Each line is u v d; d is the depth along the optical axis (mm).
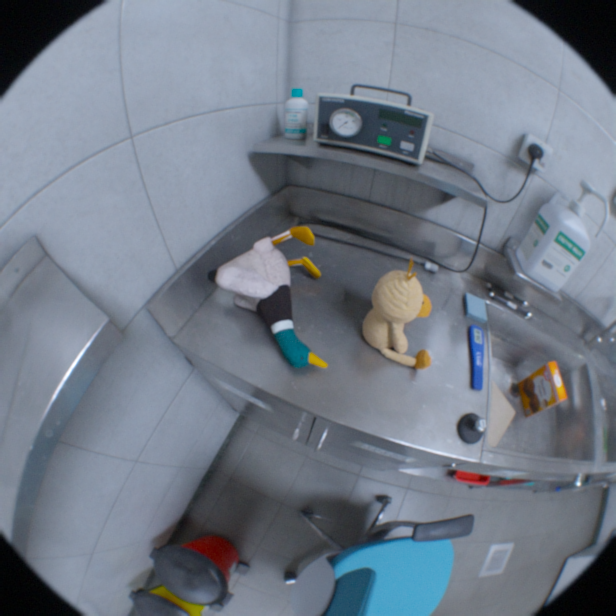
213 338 493
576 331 528
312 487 977
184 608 258
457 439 365
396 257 684
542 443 482
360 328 524
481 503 817
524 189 390
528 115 229
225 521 819
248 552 716
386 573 367
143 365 427
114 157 204
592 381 396
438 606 368
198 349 474
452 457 346
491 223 526
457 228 600
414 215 642
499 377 671
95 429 303
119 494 361
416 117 294
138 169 256
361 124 342
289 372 455
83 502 231
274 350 483
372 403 419
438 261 699
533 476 337
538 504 668
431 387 438
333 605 186
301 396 426
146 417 464
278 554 724
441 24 144
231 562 569
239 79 309
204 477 902
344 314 547
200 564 425
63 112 82
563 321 551
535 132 252
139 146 232
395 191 611
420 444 366
